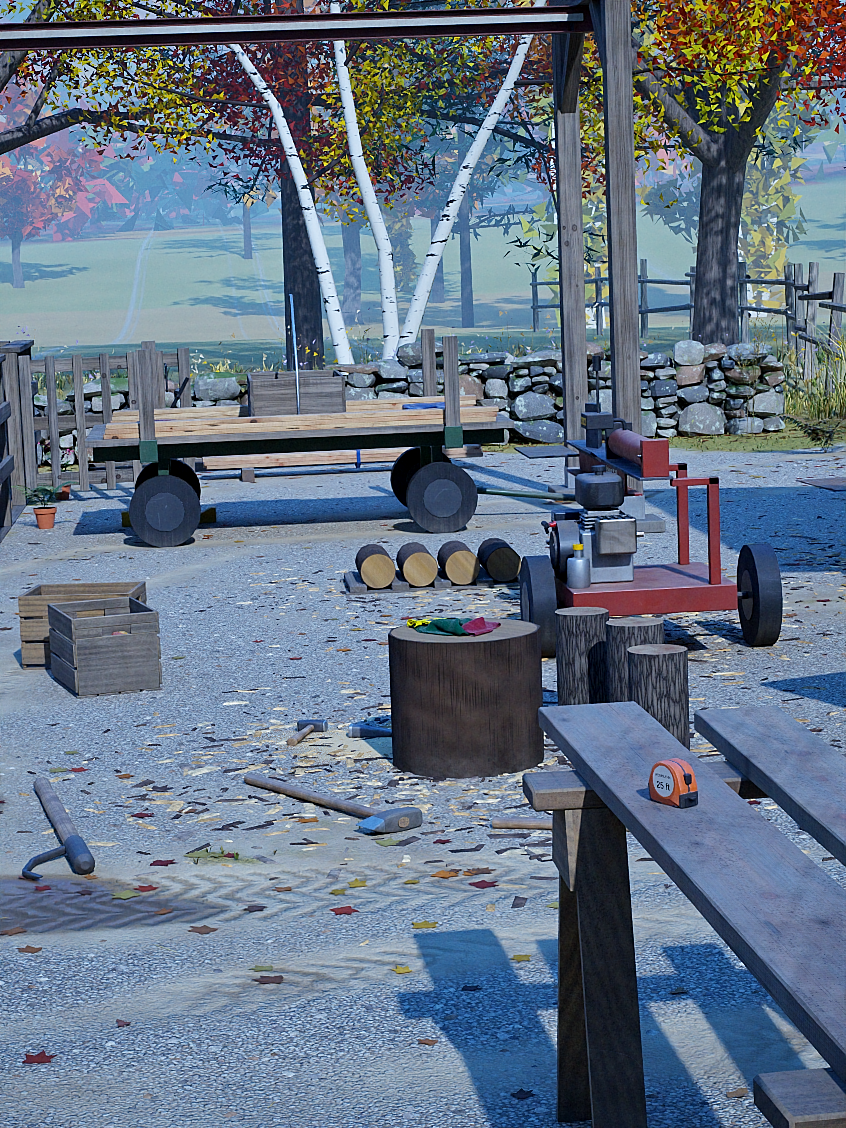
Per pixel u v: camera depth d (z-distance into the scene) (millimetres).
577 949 4185
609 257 12836
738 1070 4556
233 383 18580
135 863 6294
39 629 9314
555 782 3987
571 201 14495
